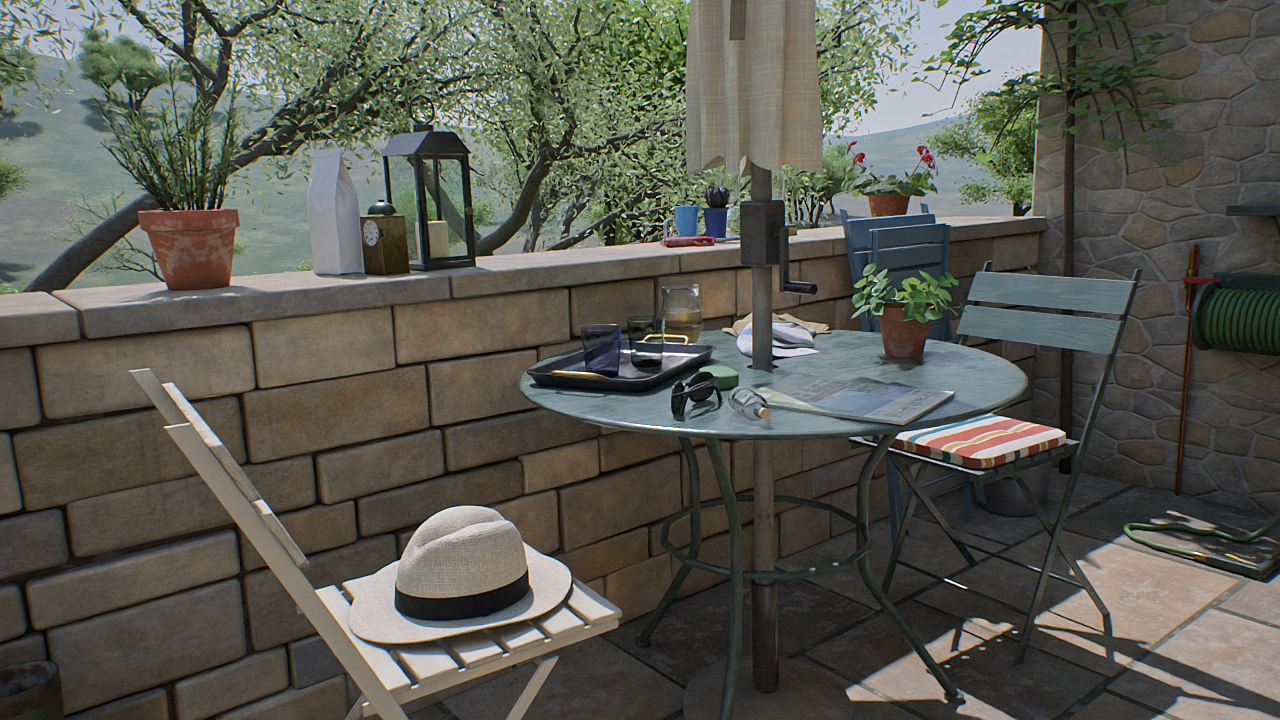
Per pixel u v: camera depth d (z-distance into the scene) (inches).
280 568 39.99
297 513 66.43
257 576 65.30
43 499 56.59
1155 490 119.92
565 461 80.86
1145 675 76.98
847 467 106.66
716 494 93.39
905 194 109.99
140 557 60.33
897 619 71.57
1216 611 87.69
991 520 111.45
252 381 63.23
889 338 68.19
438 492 73.19
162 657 62.02
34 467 56.07
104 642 59.73
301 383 65.58
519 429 77.11
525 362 76.77
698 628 86.58
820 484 104.05
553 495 80.40
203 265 64.15
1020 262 125.22
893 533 100.99
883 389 57.31
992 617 87.24
